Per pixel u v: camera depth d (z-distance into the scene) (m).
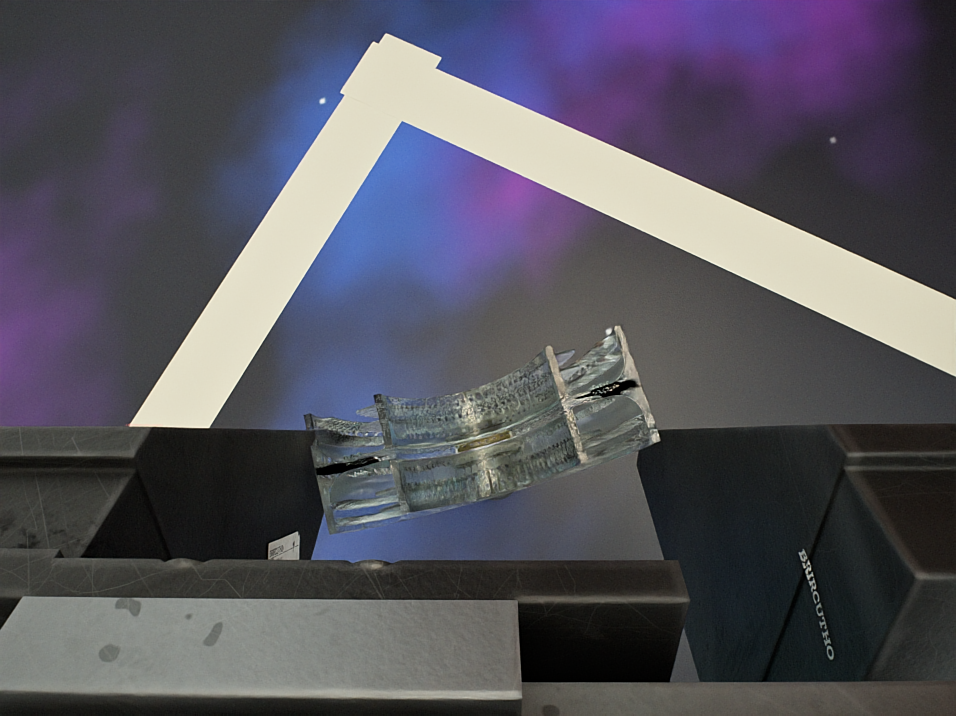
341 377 0.304
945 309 0.295
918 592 0.060
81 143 0.340
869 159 0.314
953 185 0.308
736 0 0.338
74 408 0.307
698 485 0.119
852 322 0.296
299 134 0.334
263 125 0.336
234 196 0.328
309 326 0.310
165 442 0.078
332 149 0.331
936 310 0.295
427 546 0.284
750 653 0.095
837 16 0.332
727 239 0.308
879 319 0.295
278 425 0.300
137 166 0.335
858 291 0.299
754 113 0.322
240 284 0.317
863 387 0.289
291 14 0.351
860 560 0.068
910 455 0.069
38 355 0.314
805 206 0.310
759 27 0.333
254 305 0.314
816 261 0.303
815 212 0.309
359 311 0.310
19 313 0.320
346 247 0.318
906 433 0.072
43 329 0.317
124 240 0.326
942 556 0.061
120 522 0.069
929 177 0.310
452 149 0.327
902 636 0.063
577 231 0.313
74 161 0.338
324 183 0.326
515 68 0.336
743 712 0.051
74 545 0.064
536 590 0.054
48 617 0.053
